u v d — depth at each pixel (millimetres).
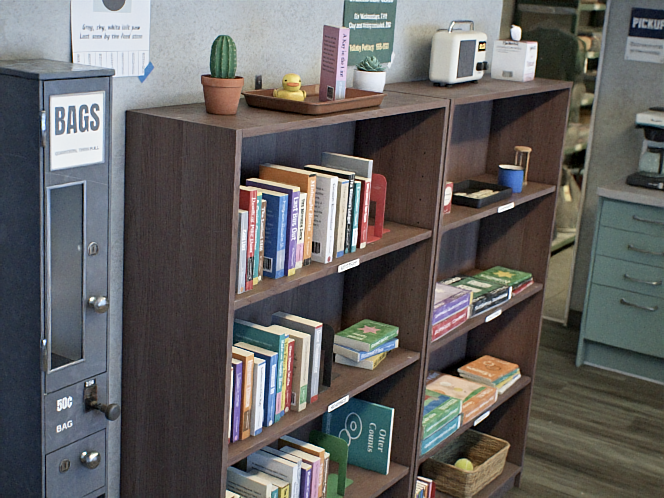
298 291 2770
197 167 2030
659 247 4749
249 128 1992
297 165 2645
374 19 2848
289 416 2401
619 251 4857
